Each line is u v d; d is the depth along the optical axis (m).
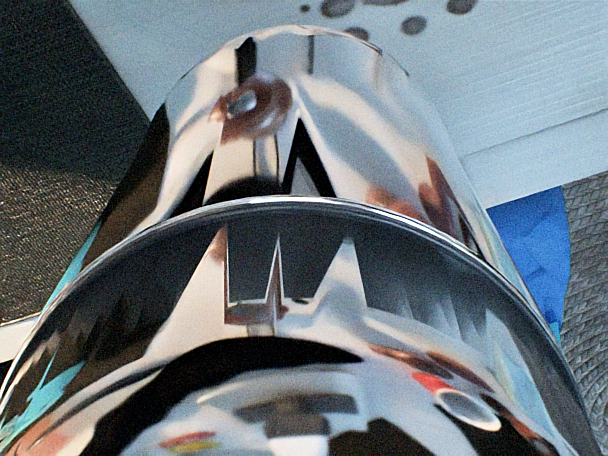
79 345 0.102
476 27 0.474
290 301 0.097
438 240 0.122
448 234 0.126
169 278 0.108
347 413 0.082
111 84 0.486
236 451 0.080
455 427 0.084
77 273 0.128
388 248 0.115
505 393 0.092
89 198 0.534
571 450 0.092
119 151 0.514
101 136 0.507
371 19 0.469
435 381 0.088
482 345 0.100
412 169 0.150
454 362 0.092
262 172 0.134
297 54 0.221
